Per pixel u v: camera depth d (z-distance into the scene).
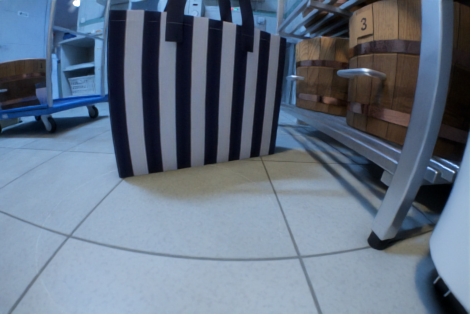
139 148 0.336
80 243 0.172
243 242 0.218
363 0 0.332
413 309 0.109
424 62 0.129
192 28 0.304
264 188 0.346
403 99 0.244
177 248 0.198
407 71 0.223
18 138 0.515
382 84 0.272
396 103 0.256
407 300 0.121
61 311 0.092
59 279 0.120
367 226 0.244
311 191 0.343
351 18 0.318
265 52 0.401
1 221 0.148
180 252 0.193
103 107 1.408
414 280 0.141
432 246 0.116
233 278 0.168
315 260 0.191
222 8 0.398
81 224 0.201
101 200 0.260
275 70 0.433
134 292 0.136
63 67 1.671
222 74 0.369
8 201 0.190
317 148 0.614
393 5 0.199
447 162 0.209
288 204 0.300
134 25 0.252
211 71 0.354
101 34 1.558
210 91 0.369
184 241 0.210
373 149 0.226
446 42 0.102
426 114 0.136
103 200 0.260
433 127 0.135
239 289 0.156
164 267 0.171
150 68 0.295
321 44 0.533
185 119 0.363
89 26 1.924
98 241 0.183
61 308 0.094
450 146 0.207
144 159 0.348
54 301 0.097
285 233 0.235
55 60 2.367
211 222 0.248
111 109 0.285
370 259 0.184
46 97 0.563
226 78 0.377
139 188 0.308
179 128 0.364
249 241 0.220
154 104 0.322
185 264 0.179
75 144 0.493
